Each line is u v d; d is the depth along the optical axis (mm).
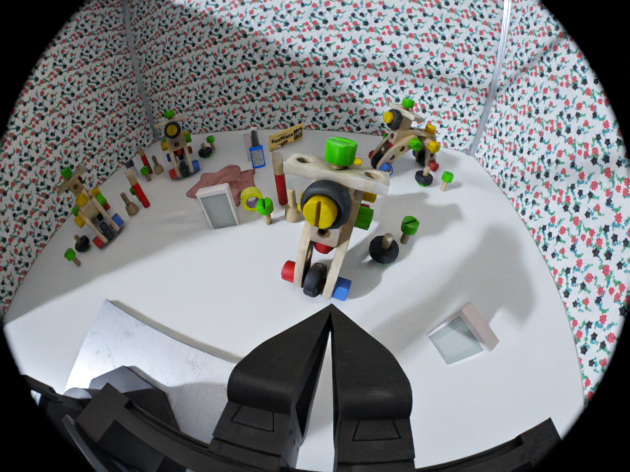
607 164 111
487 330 156
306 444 156
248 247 360
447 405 170
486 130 559
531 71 260
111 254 343
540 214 330
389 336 247
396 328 254
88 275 298
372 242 324
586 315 148
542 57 197
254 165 550
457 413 159
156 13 394
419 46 456
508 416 130
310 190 184
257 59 585
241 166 572
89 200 301
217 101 725
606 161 112
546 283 264
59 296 246
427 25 392
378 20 425
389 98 622
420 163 553
